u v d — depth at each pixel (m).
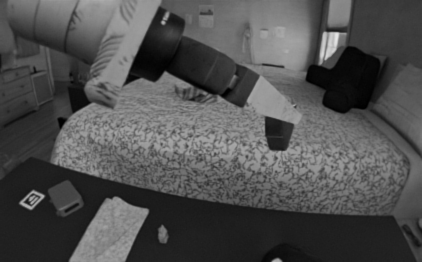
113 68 0.098
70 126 0.853
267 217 0.481
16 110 2.489
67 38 0.115
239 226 0.456
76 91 2.491
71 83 4.550
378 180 0.668
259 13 3.345
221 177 0.789
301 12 3.187
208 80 0.140
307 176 0.713
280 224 0.461
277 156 0.727
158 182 0.851
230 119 0.911
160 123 0.843
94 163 0.889
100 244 0.358
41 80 3.043
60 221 0.406
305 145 0.746
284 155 0.730
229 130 0.812
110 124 0.836
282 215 0.487
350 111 1.148
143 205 0.494
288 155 0.730
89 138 0.843
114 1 0.113
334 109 1.097
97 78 0.097
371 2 1.548
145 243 0.396
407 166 0.653
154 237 0.413
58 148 0.843
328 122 0.949
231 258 0.380
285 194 0.745
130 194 0.523
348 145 0.745
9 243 0.310
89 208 0.459
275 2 3.201
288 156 0.729
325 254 0.378
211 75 0.139
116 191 0.527
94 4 0.108
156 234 0.421
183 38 0.148
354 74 1.156
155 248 0.388
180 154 0.774
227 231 0.442
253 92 0.154
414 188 0.631
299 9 3.171
